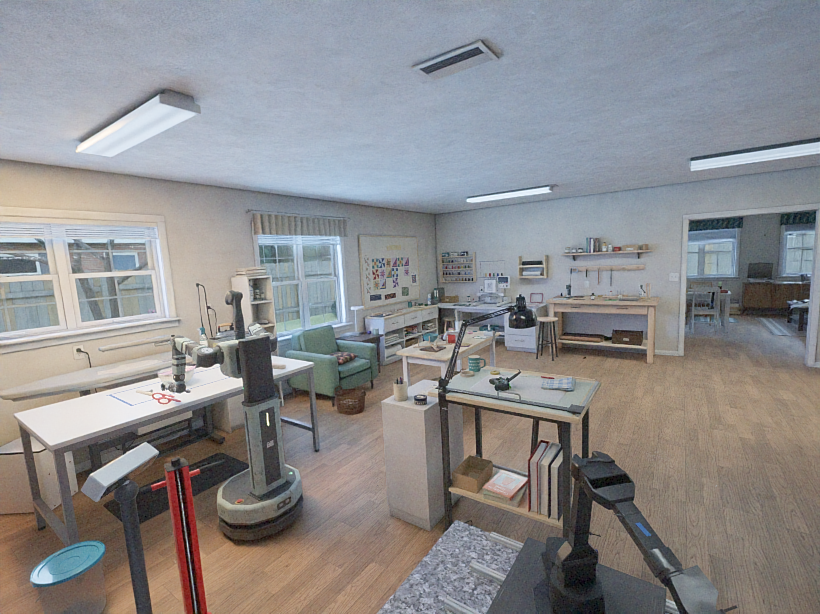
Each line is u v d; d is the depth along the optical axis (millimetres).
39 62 1635
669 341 5963
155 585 2082
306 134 2709
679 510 2461
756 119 2886
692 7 1486
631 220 6037
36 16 1347
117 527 2575
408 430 2365
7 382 2965
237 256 4471
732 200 5332
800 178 4933
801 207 4952
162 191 3807
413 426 2339
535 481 2029
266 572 2132
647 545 729
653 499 2582
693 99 2425
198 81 1869
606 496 809
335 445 3577
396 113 2406
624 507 794
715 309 7214
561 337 6333
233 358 2356
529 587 1080
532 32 1599
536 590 1059
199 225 4108
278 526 2403
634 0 1426
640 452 3183
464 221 7637
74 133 2466
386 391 4983
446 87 2074
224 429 4013
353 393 4545
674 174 4936
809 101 2565
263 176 3900
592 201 6311
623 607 1006
